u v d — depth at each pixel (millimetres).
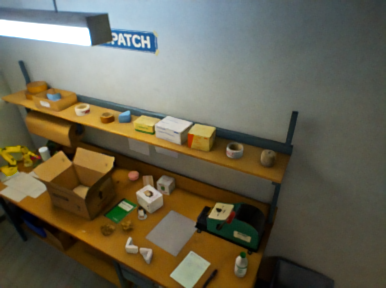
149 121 1675
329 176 1487
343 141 1348
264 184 1742
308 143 1446
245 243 1656
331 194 1540
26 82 2368
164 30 1508
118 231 1788
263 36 1271
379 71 1121
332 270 1849
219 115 1631
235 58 1395
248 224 1557
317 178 1530
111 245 1694
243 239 1644
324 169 1480
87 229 1804
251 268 1549
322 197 1580
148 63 1684
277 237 1942
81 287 2333
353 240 1633
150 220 1866
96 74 1965
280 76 1332
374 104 1194
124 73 1826
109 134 2273
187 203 2001
